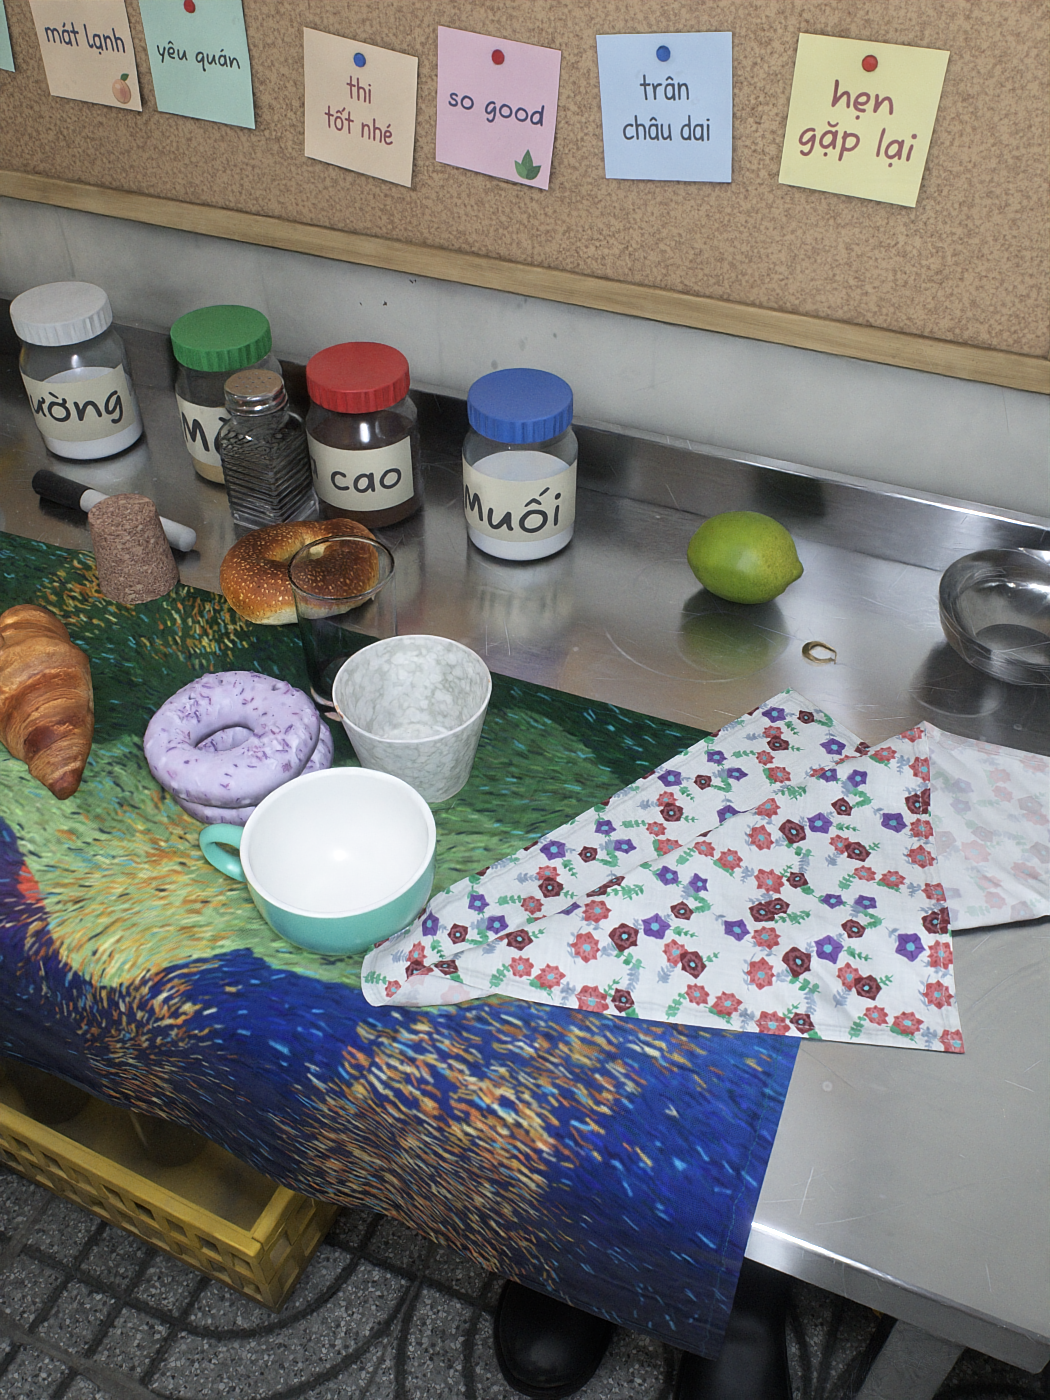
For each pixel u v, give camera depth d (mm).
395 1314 1248
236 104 799
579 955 583
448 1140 546
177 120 827
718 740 702
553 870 635
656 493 864
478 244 799
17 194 915
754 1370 1151
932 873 629
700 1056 559
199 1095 625
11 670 672
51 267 970
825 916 606
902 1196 514
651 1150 524
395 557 828
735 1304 1164
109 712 720
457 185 778
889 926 601
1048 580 772
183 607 789
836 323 735
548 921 594
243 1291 1247
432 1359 1218
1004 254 678
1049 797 672
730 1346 1161
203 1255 1226
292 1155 615
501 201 774
